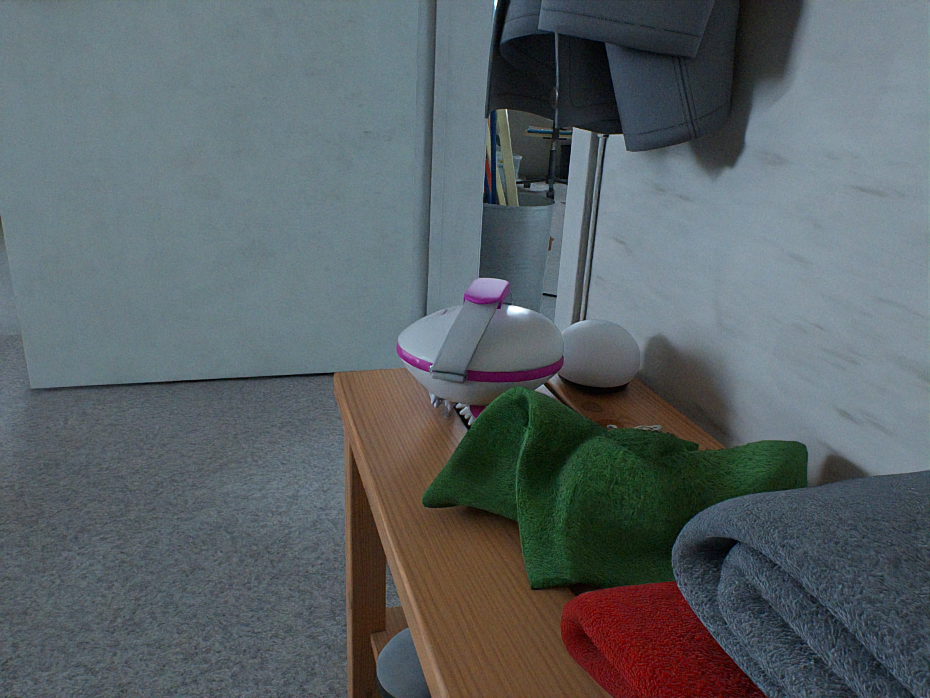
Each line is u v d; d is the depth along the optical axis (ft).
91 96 4.921
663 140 2.017
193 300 5.589
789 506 0.823
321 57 5.209
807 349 1.844
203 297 5.601
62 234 5.182
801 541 0.764
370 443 1.989
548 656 1.284
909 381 1.561
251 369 5.907
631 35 1.765
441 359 1.926
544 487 1.608
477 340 1.917
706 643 0.902
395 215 5.761
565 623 1.073
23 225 5.095
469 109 5.788
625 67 1.977
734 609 0.818
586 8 1.759
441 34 5.485
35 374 5.479
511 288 6.689
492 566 1.515
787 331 1.909
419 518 1.665
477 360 1.936
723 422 2.193
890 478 0.958
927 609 0.669
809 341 1.836
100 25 4.788
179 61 4.984
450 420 2.146
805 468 1.646
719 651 0.888
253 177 5.382
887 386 1.617
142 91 4.991
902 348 1.574
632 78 1.979
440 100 5.658
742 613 0.811
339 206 5.622
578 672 1.253
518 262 6.598
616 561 1.482
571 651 1.057
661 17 1.743
